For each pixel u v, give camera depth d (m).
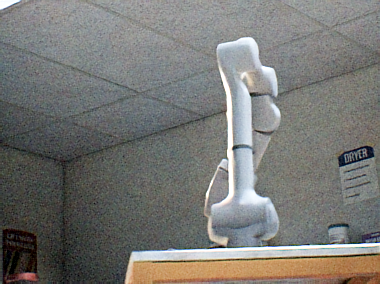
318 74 5.764
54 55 5.328
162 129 6.456
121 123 6.315
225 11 4.960
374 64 5.665
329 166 5.655
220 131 6.193
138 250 6.316
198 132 6.295
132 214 6.430
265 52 5.441
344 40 5.354
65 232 6.741
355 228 5.445
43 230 6.616
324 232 5.554
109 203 6.576
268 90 2.354
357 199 5.486
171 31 5.137
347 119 5.672
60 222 6.753
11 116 6.105
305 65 5.633
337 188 5.584
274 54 5.472
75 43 5.204
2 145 6.558
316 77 5.803
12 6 4.786
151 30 5.105
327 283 1.986
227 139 6.143
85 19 4.958
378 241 5.166
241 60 2.149
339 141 5.662
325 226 5.561
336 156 5.643
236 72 2.152
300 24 5.144
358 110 5.645
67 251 6.681
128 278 1.842
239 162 2.026
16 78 5.576
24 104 5.939
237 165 2.024
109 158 6.689
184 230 6.143
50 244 6.627
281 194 5.795
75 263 6.607
